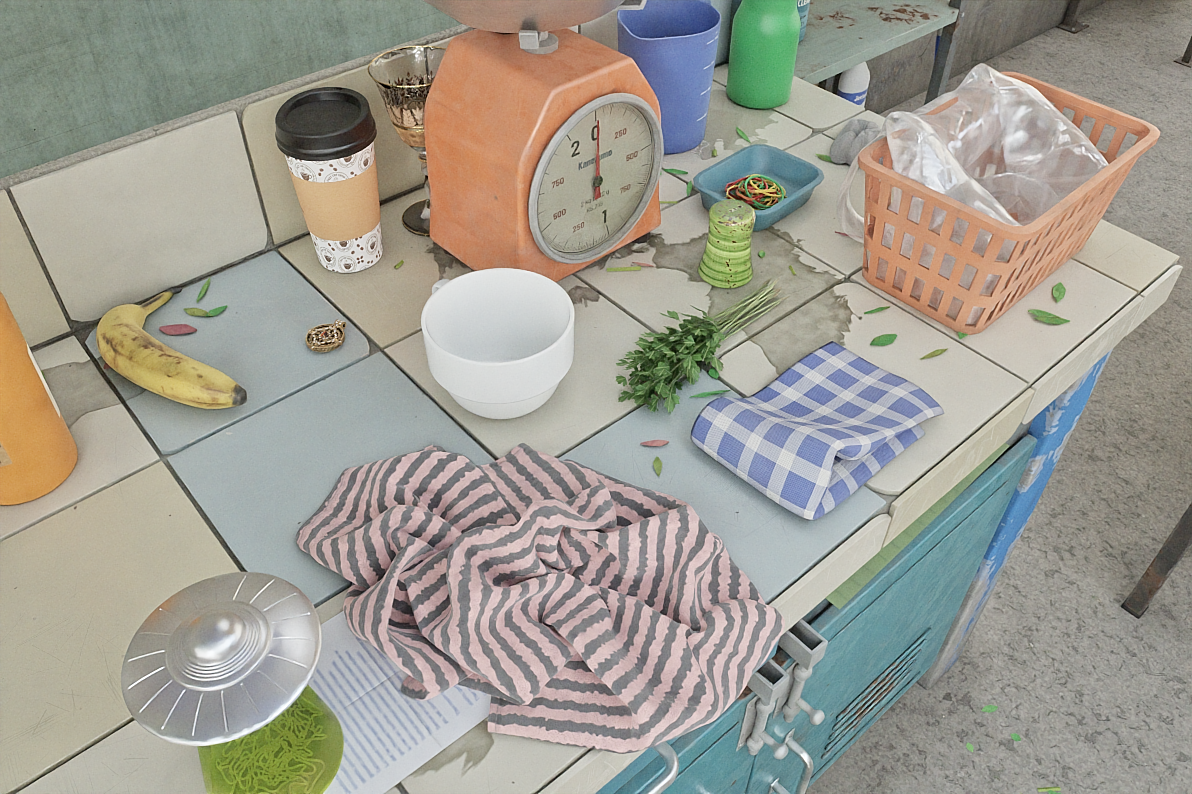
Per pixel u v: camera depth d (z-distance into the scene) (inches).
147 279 34.87
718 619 24.68
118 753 22.76
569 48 32.38
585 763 22.85
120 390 31.84
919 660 52.25
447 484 27.62
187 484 28.91
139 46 53.44
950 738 56.32
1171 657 60.22
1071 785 54.23
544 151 31.08
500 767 22.66
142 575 26.50
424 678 22.95
